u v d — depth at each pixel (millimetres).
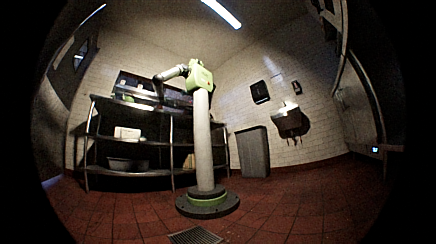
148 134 1487
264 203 629
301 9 1157
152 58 1841
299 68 1416
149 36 1702
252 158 1516
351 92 454
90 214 173
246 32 1929
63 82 344
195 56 2502
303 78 1362
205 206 620
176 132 1846
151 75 1760
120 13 951
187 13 1436
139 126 1416
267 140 1674
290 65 1535
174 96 5930
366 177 208
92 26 461
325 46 1046
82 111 779
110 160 703
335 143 909
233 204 629
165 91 7704
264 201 662
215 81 2930
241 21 1678
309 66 1288
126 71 1411
